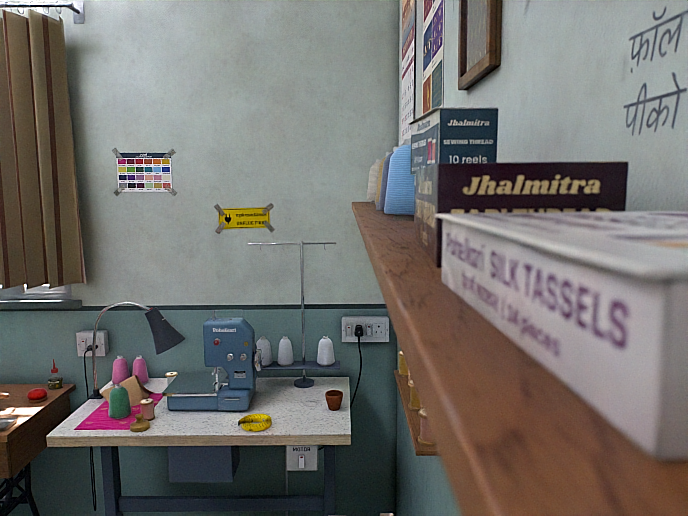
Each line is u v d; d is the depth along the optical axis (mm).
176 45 2018
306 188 2088
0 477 1764
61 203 2024
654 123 369
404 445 1934
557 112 535
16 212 2034
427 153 552
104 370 2191
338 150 2068
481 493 92
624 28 407
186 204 2099
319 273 2133
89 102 2048
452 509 1074
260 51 2020
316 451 1689
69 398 2149
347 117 2051
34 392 1988
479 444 105
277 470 2247
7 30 1872
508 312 176
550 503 86
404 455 1937
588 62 467
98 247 2123
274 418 1790
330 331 2165
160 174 2082
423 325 193
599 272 117
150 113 2052
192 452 1690
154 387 2074
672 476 93
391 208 728
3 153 1969
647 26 376
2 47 1956
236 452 1770
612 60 425
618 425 110
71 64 2029
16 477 2057
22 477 2079
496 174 312
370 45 2015
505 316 178
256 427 1691
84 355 2056
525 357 157
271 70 2029
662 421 97
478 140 507
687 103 333
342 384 2088
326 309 2153
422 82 1421
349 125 2055
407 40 1704
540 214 257
